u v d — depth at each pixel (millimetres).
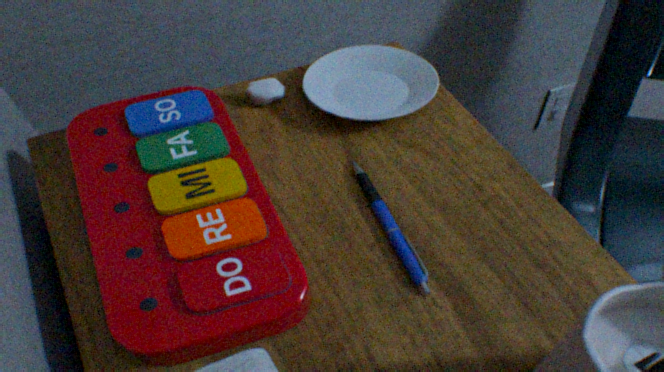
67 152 518
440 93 545
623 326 303
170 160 455
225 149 460
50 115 706
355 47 556
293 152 506
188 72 727
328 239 448
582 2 885
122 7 624
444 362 383
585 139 792
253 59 747
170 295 387
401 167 490
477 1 805
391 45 593
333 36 764
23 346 379
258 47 734
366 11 749
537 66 977
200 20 672
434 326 399
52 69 655
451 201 466
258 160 502
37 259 490
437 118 525
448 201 466
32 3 586
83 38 638
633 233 756
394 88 541
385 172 487
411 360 385
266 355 279
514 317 401
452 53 874
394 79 549
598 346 296
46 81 665
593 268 422
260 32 716
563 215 452
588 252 431
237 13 682
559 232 443
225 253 406
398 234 436
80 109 714
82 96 700
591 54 804
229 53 726
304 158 501
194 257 402
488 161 490
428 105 536
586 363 267
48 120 711
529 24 883
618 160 835
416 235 447
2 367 337
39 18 602
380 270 429
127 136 483
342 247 443
